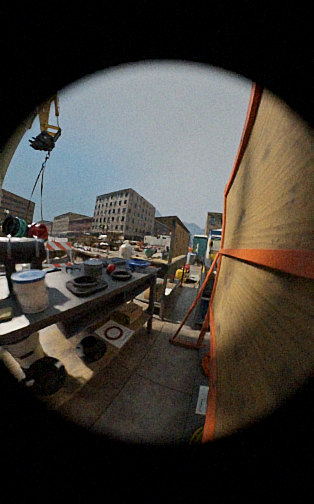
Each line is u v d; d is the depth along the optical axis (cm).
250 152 24.8
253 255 25.6
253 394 7.3
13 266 20.5
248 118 15.2
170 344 99.7
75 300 33.3
